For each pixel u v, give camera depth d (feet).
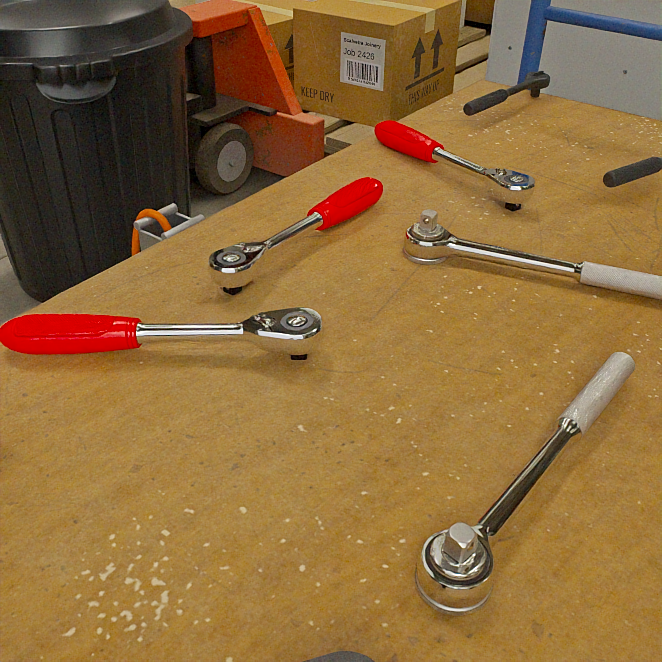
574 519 1.484
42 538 1.438
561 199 2.641
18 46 3.918
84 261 4.715
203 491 1.539
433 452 1.633
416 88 6.456
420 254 2.256
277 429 1.689
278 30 6.688
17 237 4.699
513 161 2.907
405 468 1.595
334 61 6.280
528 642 1.268
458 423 1.708
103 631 1.279
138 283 2.178
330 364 1.879
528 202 2.619
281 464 1.602
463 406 1.755
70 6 4.072
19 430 1.679
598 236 2.425
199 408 1.744
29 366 1.865
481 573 1.295
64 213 4.479
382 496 1.531
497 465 1.603
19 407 1.741
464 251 2.241
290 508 1.504
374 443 1.655
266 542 1.436
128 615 1.305
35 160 4.284
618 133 3.160
